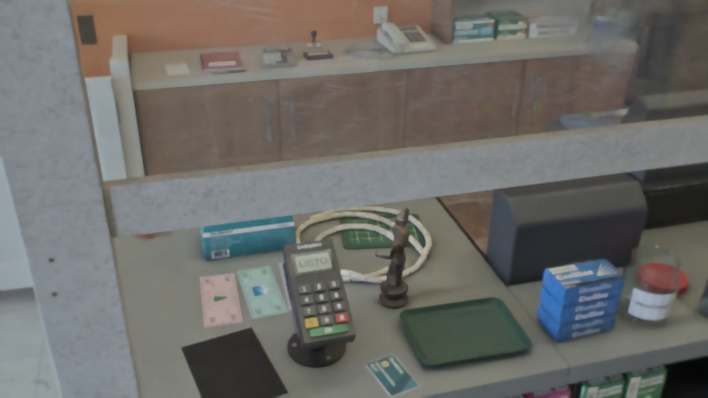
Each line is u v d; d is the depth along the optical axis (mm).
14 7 640
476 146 856
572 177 919
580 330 1215
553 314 1205
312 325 1067
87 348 833
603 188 1365
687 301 1320
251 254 1444
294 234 1449
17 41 655
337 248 1468
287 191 812
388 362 1162
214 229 1393
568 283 1172
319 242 1149
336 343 1087
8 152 700
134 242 1479
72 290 792
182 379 1123
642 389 1303
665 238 1518
